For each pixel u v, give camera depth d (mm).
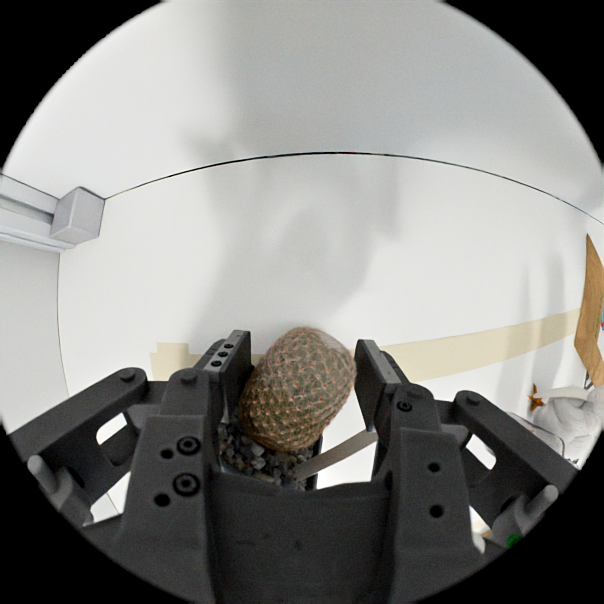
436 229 133
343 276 133
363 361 86
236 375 78
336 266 134
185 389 50
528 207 131
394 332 131
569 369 122
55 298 138
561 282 127
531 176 116
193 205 138
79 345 137
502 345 128
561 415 76
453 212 133
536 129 63
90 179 108
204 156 127
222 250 136
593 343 119
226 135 110
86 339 137
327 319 133
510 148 94
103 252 139
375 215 134
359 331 132
